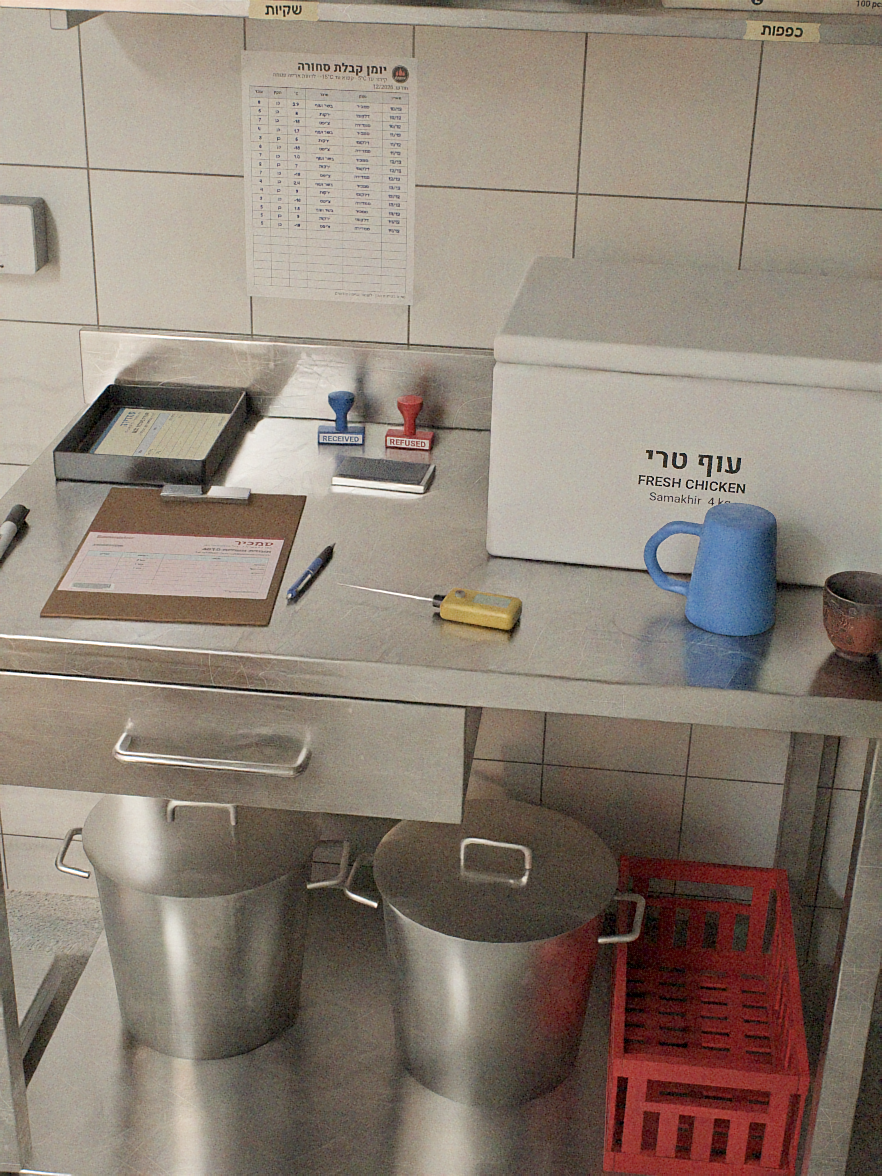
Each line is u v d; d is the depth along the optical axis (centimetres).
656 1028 220.6
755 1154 202.0
